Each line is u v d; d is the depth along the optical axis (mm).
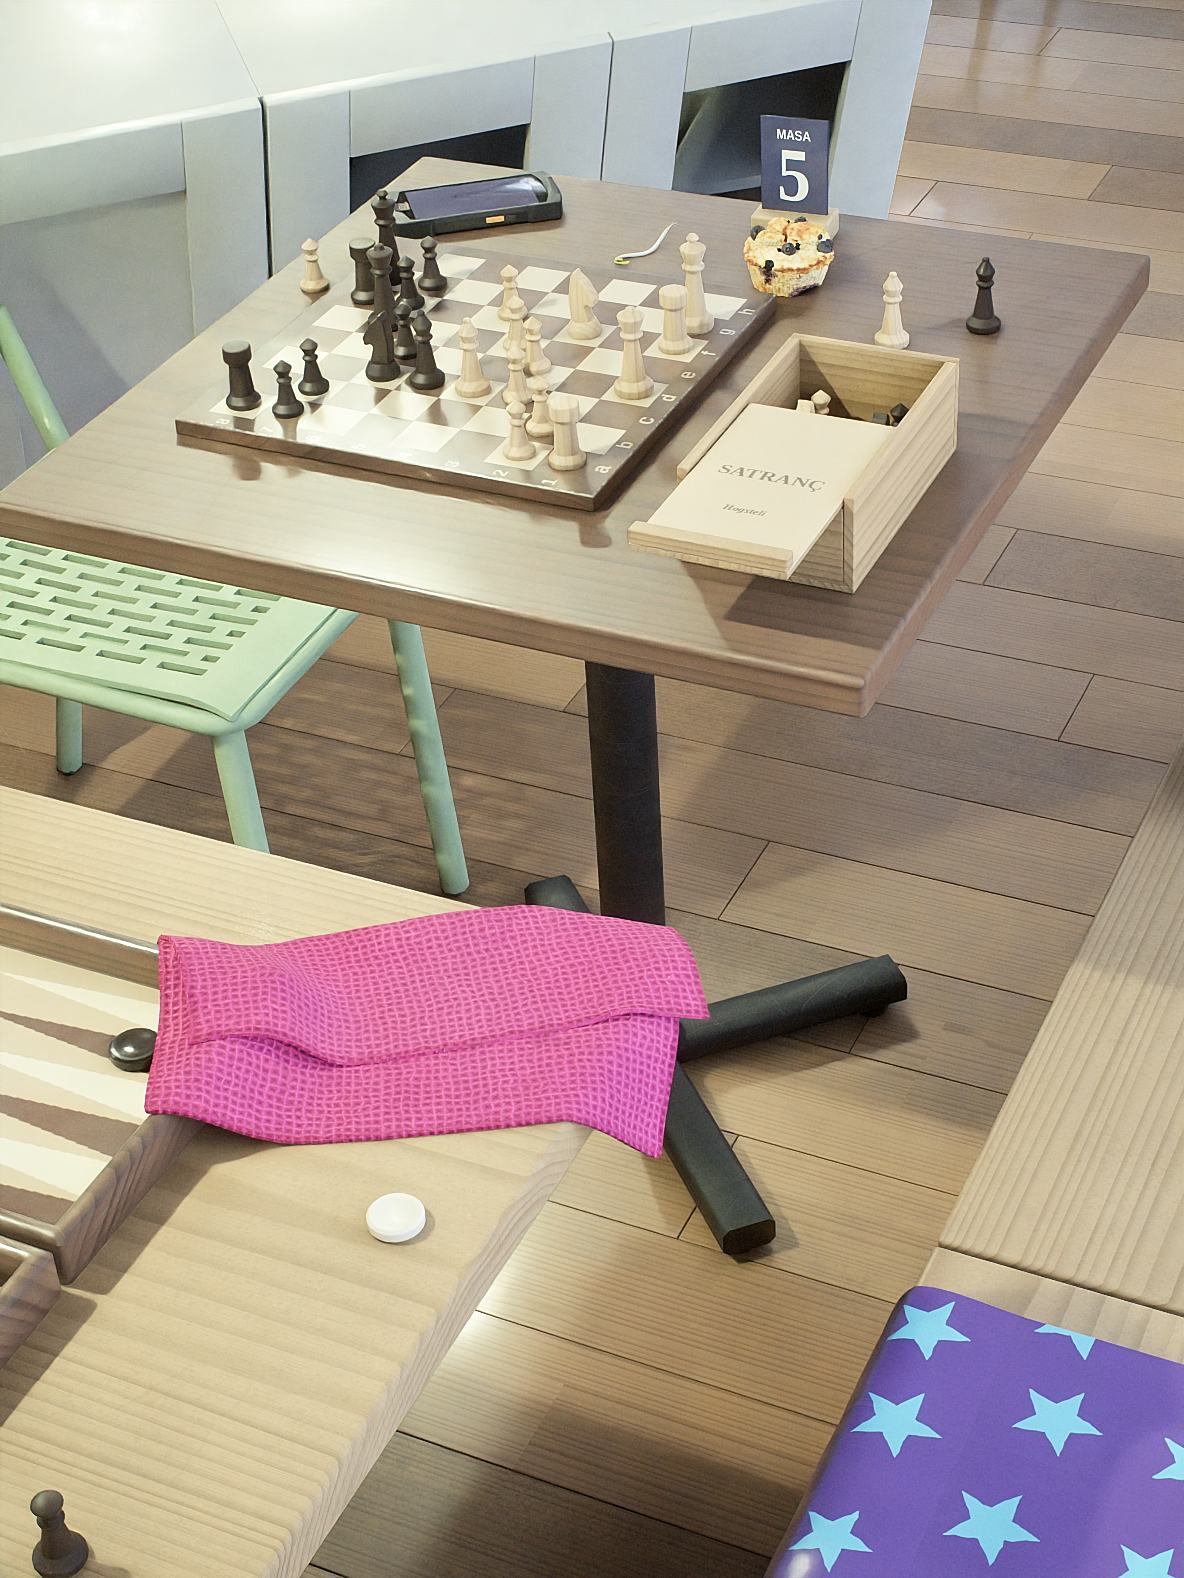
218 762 2323
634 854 2341
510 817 2881
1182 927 2011
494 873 2801
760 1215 2306
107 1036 1452
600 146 2881
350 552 1882
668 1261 2328
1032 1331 1687
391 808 2906
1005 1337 1683
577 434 1931
